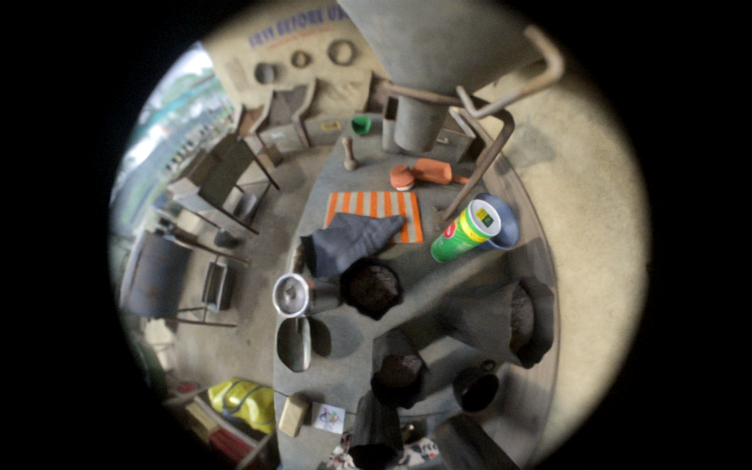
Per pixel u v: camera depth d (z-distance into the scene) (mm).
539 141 197
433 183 439
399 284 210
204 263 1059
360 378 230
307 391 206
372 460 73
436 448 124
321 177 444
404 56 55
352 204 393
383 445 106
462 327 184
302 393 202
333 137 1675
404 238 355
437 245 307
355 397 209
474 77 56
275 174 1588
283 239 1210
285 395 193
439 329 275
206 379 503
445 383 220
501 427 121
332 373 232
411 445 128
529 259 255
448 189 431
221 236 1056
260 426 307
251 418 323
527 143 240
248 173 1659
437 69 58
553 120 131
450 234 246
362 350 258
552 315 98
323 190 419
